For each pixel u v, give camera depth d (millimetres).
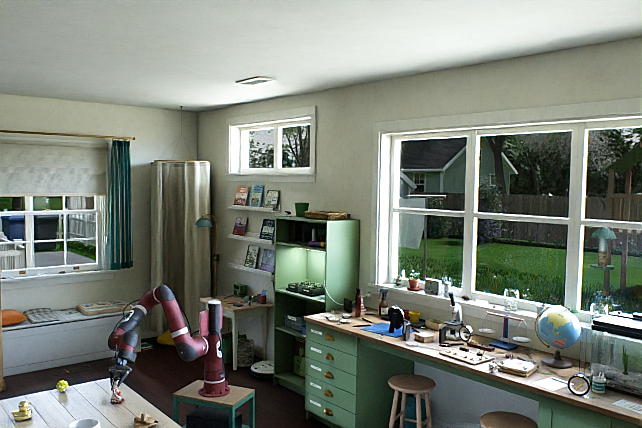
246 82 4551
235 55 3605
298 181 5241
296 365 5013
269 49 3427
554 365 3139
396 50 3404
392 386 3676
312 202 5116
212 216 5950
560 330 3088
